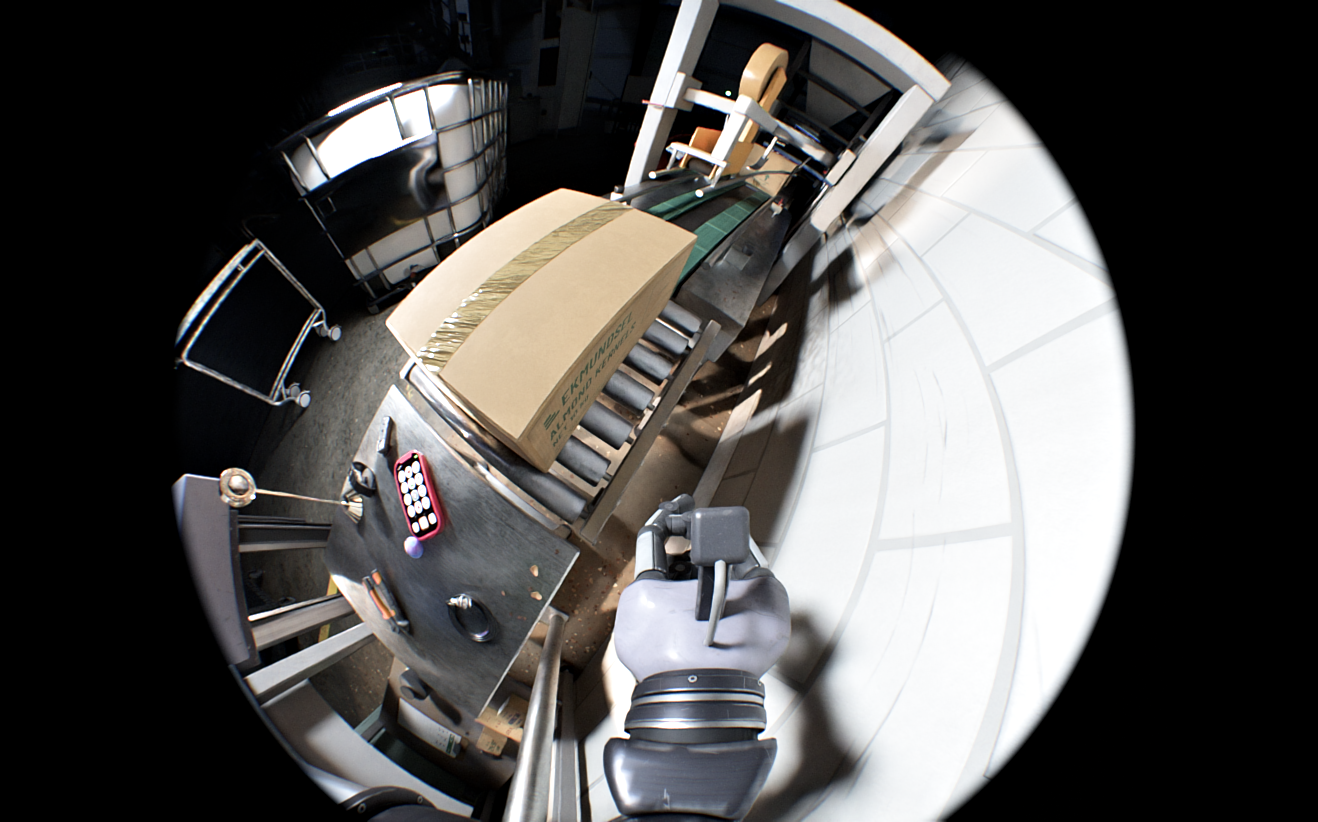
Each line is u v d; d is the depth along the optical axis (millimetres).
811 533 366
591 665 730
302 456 472
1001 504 61
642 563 145
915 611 109
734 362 1315
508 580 320
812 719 109
